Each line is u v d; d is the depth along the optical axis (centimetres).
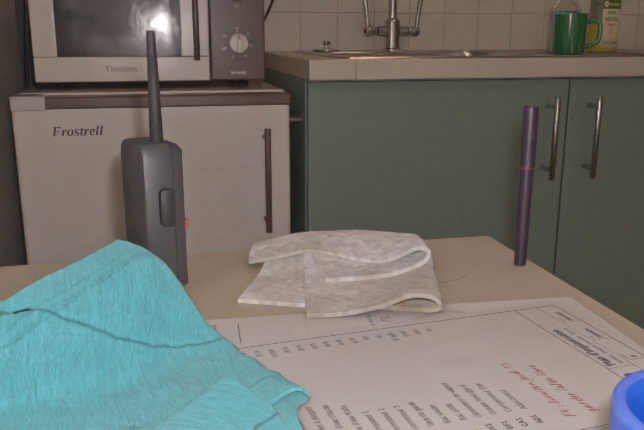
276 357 47.0
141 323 44.9
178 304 47.3
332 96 137.5
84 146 130.9
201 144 135.5
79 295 43.0
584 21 168.6
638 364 46.1
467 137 145.6
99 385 42.3
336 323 52.7
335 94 137.5
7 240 151.4
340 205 143.1
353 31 192.3
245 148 137.5
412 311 54.8
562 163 152.5
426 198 146.9
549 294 59.3
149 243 56.8
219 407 35.2
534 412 40.2
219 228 140.2
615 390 28.3
